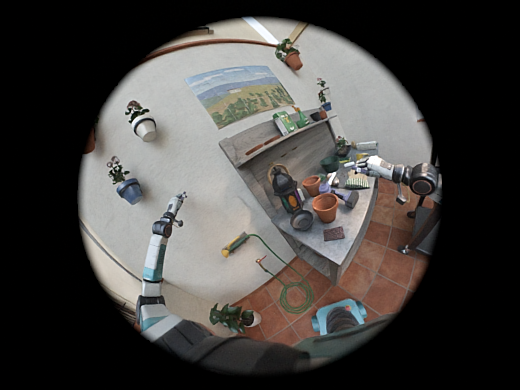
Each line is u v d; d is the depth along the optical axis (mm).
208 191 602
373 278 405
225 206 663
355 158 669
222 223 670
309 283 765
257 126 615
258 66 512
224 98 503
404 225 439
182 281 566
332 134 988
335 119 1124
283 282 928
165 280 493
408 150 484
